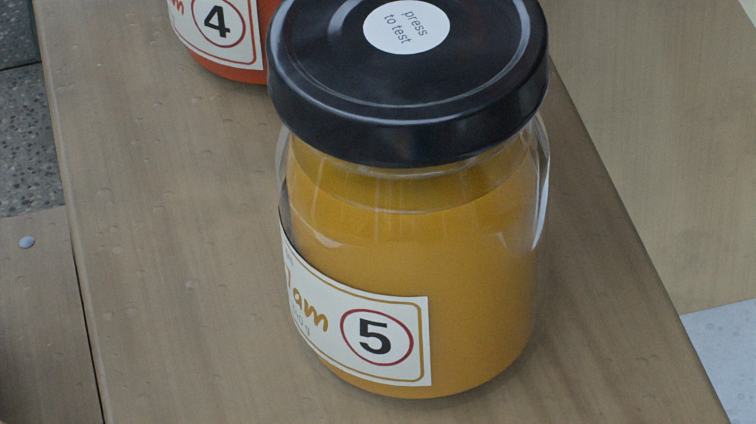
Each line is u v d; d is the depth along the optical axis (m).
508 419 0.504
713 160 0.842
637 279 0.542
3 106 2.172
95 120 0.594
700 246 0.879
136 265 0.547
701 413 0.505
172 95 0.602
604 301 0.536
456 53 0.448
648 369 0.517
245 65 0.586
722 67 0.805
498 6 0.463
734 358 0.889
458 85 0.441
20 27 2.281
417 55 0.448
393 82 0.442
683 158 0.836
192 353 0.522
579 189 0.569
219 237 0.555
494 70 0.445
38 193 2.063
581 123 0.592
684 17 0.779
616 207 0.564
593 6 0.761
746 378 0.880
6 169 2.092
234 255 0.549
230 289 0.539
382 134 0.433
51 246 0.767
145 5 0.637
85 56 0.617
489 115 0.438
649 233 0.862
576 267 0.545
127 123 0.592
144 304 0.535
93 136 0.588
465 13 0.459
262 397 0.510
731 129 0.832
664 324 0.529
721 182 0.854
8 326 0.734
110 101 0.600
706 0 0.776
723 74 0.808
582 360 0.519
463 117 0.434
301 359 0.520
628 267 0.545
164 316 0.532
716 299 0.908
